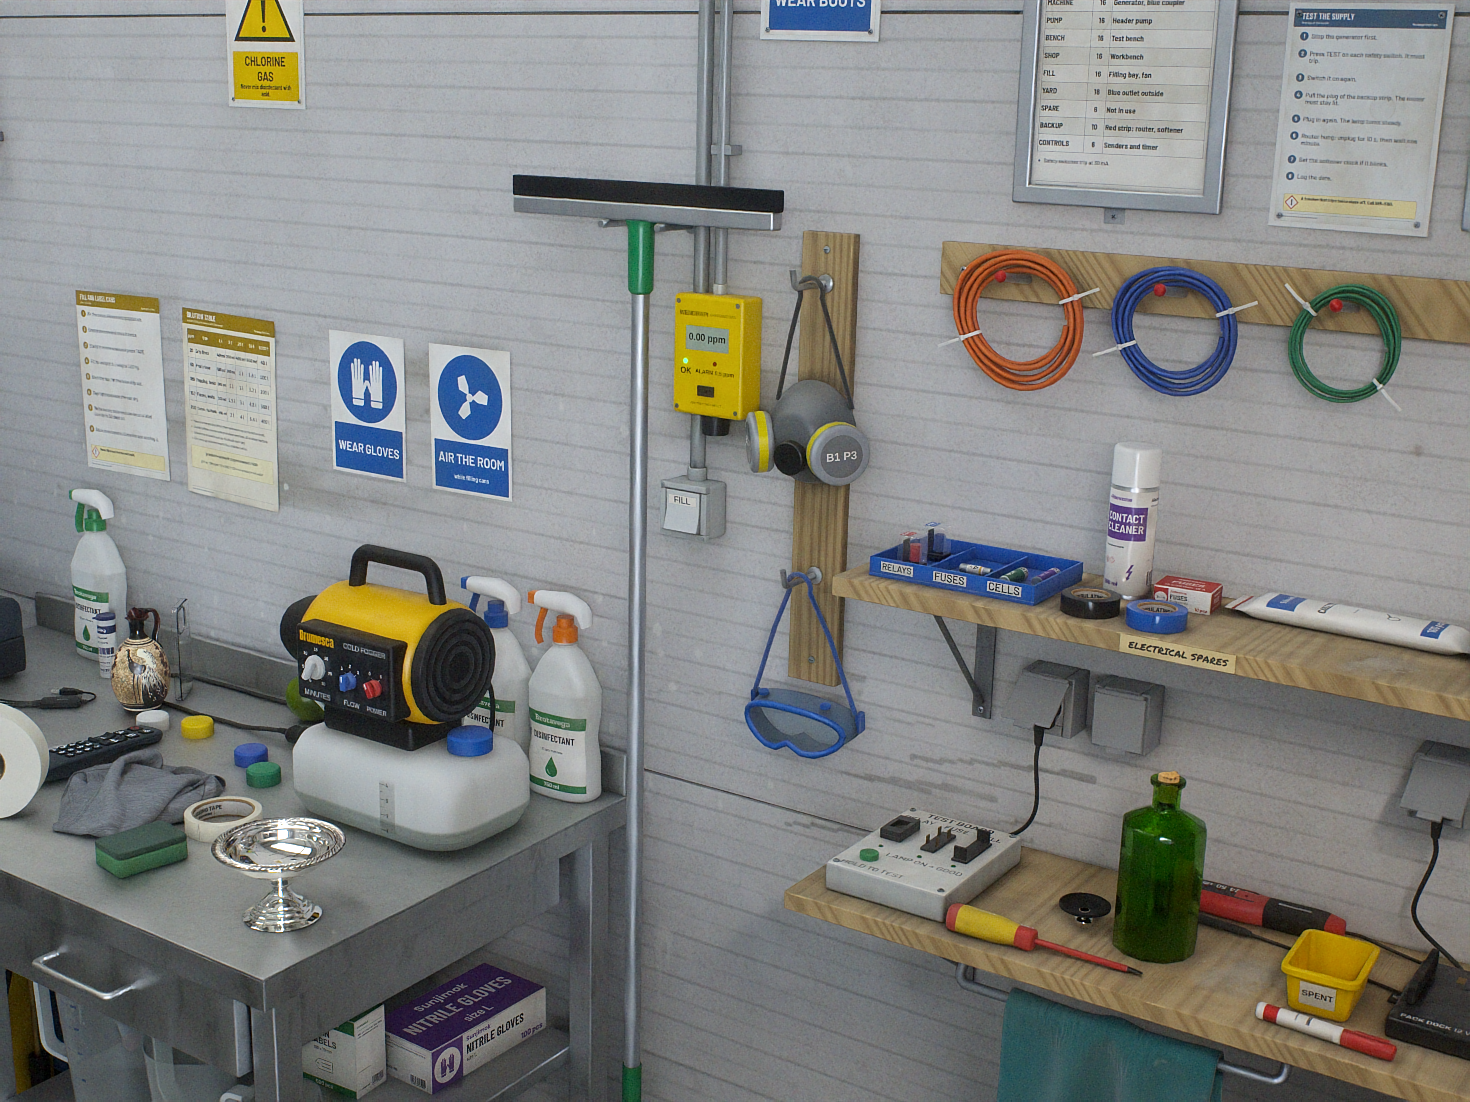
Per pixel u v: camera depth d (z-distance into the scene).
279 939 2.023
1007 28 1.966
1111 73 1.907
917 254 2.082
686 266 2.266
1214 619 1.866
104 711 2.731
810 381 2.149
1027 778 2.137
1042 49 1.944
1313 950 1.839
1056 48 1.935
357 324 2.608
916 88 2.041
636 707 2.377
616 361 2.357
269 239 2.676
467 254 2.464
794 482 2.239
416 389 2.568
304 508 2.748
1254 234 1.860
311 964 1.991
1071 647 2.071
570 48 2.300
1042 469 2.047
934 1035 2.285
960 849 2.018
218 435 2.822
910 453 2.139
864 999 2.335
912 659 2.193
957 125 2.022
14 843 2.254
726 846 2.414
